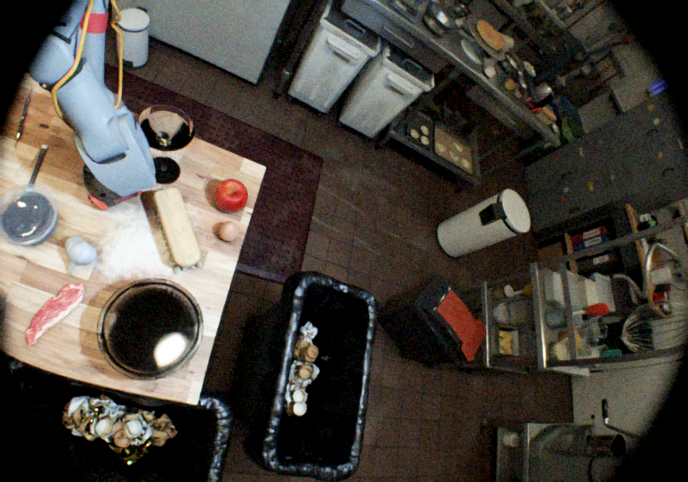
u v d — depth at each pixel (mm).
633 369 2297
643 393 2145
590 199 2721
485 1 2804
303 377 958
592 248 1295
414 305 1526
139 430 674
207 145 764
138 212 637
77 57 315
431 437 1826
